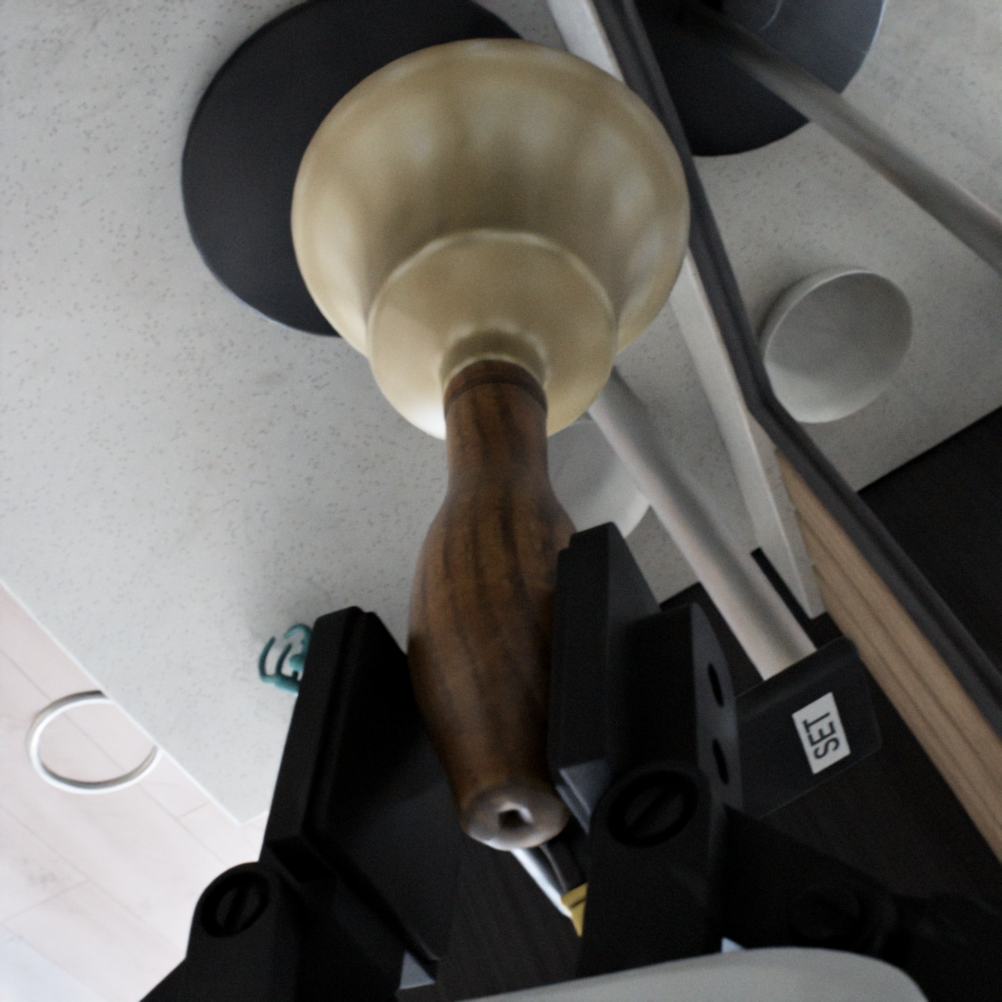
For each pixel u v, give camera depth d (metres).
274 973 0.133
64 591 0.706
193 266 0.618
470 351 0.222
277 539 0.732
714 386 0.720
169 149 0.578
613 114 0.258
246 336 0.650
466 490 0.188
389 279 0.232
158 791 1.983
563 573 0.161
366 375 0.687
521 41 0.255
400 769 0.167
